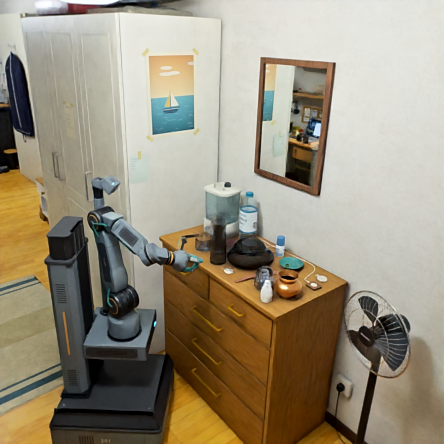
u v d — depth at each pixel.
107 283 1.959
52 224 3.504
